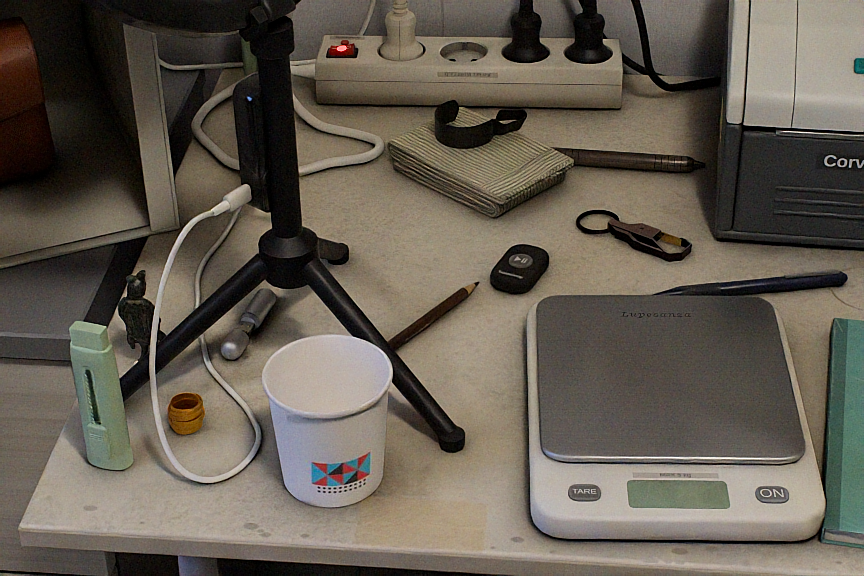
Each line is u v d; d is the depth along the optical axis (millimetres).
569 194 1273
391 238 1227
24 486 1226
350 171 1308
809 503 953
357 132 1344
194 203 1273
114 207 1260
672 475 974
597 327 1086
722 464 982
